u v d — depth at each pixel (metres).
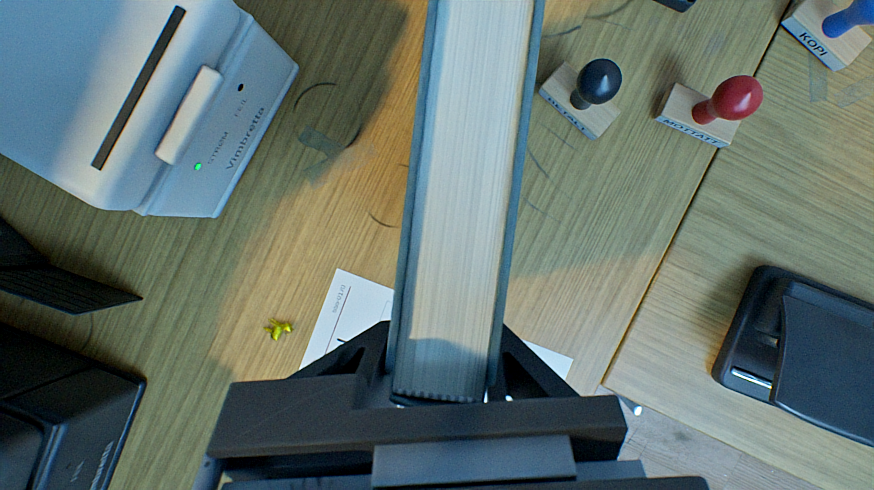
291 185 0.381
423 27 0.374
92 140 0.251
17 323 0.389
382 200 0.381
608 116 0.360
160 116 0.258
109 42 0.248
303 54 0.376
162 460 0.394
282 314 0.387
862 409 0.317
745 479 1.148
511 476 0.090
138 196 0.276
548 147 0.378
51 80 0.250
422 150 0.123
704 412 0.388
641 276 0.383
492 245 0.124
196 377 0.390
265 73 0.328
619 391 0.388
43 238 0.385
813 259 0.381
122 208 0.272
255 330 0.388
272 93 0.351
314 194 0.381
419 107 0.120
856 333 0.337
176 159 0.267
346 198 0.381
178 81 0.256
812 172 0.377
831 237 0.380
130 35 0.248
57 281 0.353
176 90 0.258
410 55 0.375
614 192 0.380
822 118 0.375
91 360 0.381
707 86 0.375
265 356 0.389
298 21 0.374
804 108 0.375
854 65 0.373
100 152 0.250
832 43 0.356
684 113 0.359
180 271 0.386
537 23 0.118
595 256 0.382
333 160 0.380
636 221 0.381
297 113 0.378
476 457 0.093
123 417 0.368
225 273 0.385
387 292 0.384
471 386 0.127
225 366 0.389
